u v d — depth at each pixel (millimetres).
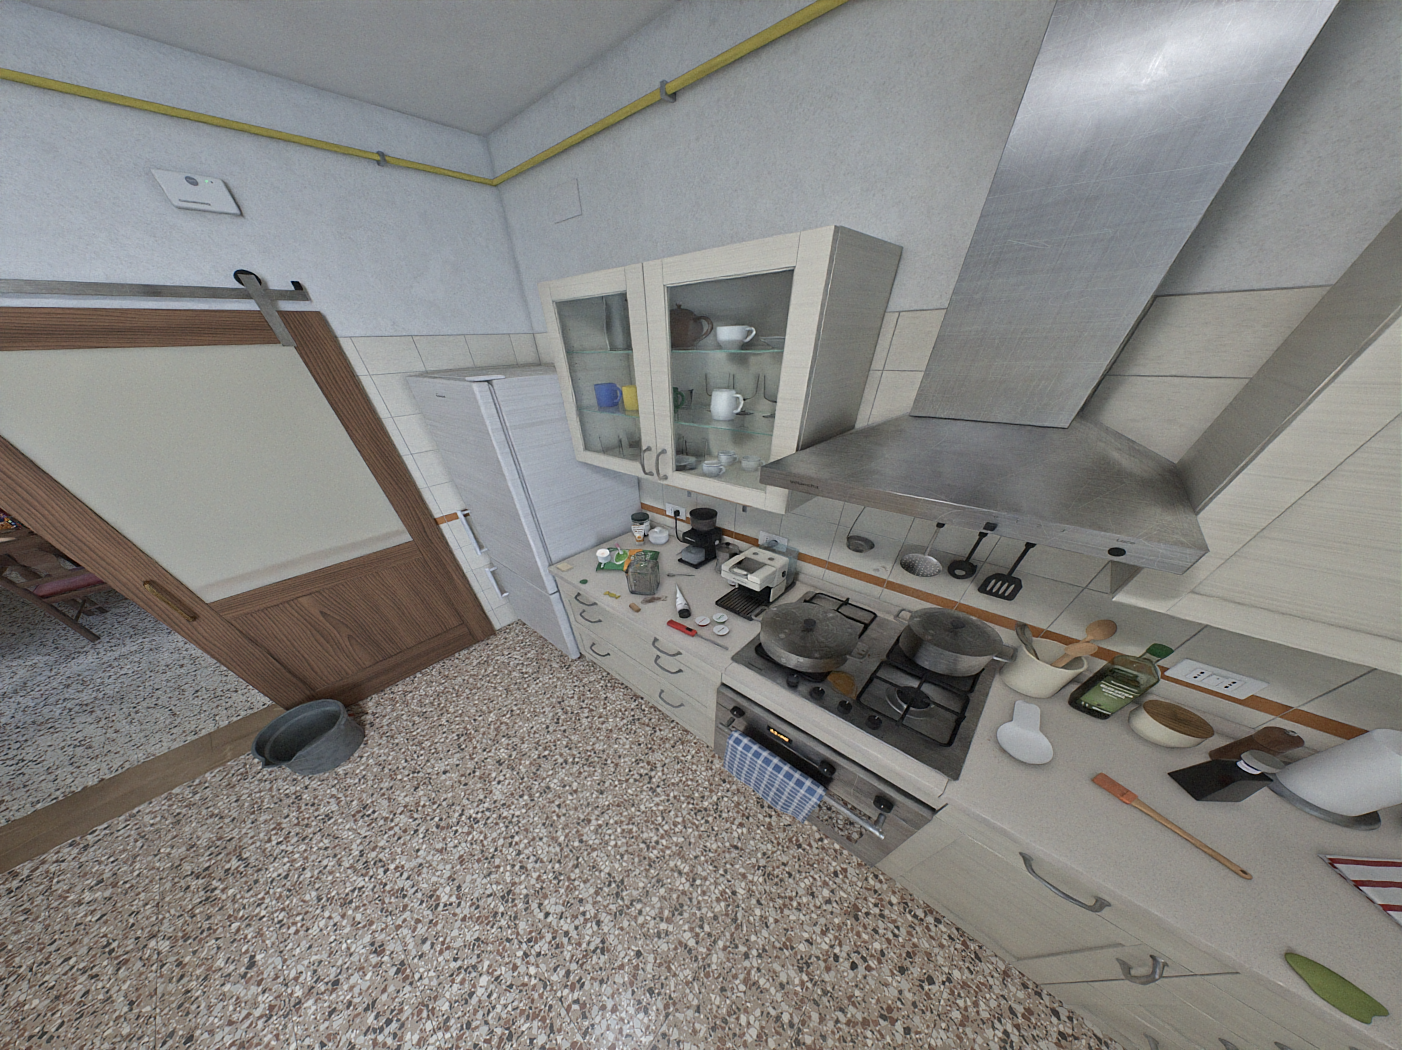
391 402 1563
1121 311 557
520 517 1529
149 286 1054
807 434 912
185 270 1101
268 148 1110
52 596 2318
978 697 1024
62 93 888
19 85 854
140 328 1067
